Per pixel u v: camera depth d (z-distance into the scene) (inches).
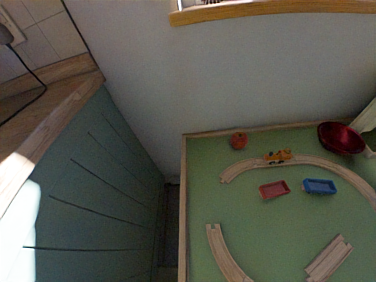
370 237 11.02
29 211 7.33
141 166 24.66
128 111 19.89
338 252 10.65
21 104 11.99
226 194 16.48
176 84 16.77
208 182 17.86
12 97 15.11
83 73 14.42
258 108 19.95
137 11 10.96
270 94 18.05
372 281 9.05
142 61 14.45
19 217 6.72
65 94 10.94
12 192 6.20
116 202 16.50
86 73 14.29
